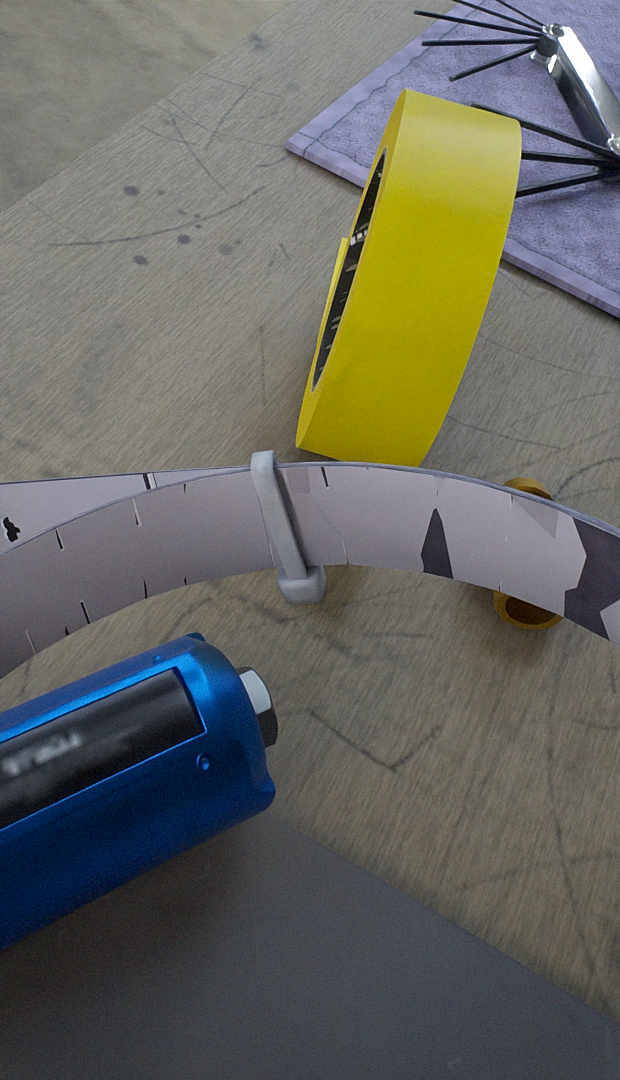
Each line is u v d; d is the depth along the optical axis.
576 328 0.449
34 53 2.117
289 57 0.550
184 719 0.246
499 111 0.514
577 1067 0.265
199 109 0.503
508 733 0.319
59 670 0.305
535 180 0.509
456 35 0.588
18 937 0.237
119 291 0.411
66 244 0.423
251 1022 0.256
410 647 0.331
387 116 0.522
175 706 0.247
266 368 0.399
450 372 0.300
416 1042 0.260
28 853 0.231
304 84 0.536
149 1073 0.247
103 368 0.383
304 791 0.296
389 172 0.300
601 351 0.442
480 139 0.313
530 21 0.614
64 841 0.233
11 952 0.256
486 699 0.325
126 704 0.247
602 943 0.287
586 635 0.347
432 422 0.309
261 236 0.450
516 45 0.593
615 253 0.481
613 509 0.386
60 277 0.410
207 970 0.261
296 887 0.276
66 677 0.304
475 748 0.314
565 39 0.571
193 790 0.245
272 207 0.465
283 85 0.531
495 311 0.446
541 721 0.324
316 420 0.319
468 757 0.312
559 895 0.292
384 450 0.323
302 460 0.372
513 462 0.391
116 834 0.238
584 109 0.557
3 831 0.228
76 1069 0.245
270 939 0.267
